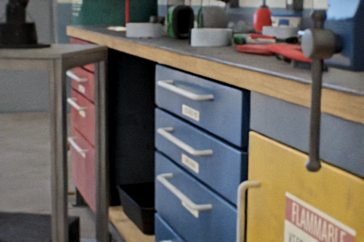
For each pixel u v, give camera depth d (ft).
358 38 3.263
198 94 5.832
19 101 22.761
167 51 6.534
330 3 3.522
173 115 6.631
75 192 12.537
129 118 10.316
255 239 4.812
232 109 5.128
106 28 10.953
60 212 7.590
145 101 10.346
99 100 8.881
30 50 7.746
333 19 3.409
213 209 5.585
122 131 10.315
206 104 5.655
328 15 3.461
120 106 10.255
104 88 8.825
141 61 10.247
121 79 10.205
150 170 10.512
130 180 10.450
